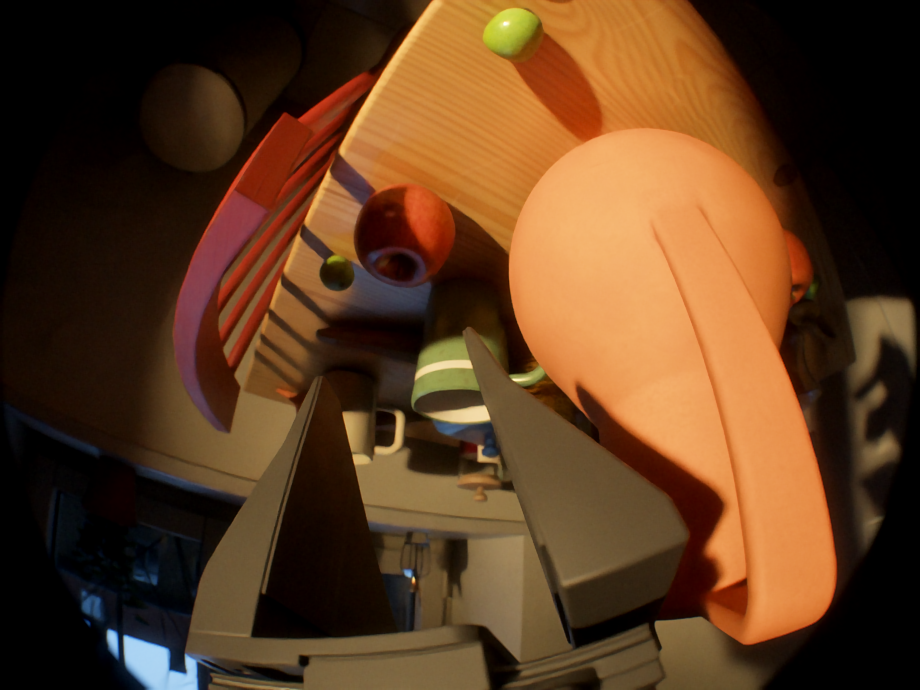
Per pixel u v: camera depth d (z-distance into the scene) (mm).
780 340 139
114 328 503
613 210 140
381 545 889
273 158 146
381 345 391
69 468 517
